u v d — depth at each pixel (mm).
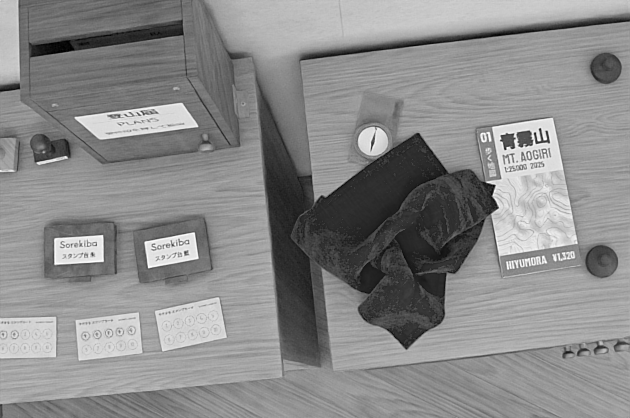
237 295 1218
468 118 1280
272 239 1343
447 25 1282
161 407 2091
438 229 1227
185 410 2085
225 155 1256
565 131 1265
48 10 992
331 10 1190
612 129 1260
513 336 1218
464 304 1231
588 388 2022
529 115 1273
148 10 982
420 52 1303
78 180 1267
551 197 1244
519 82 1284
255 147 1255
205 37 1048
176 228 1226
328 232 1249
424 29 1288
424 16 1241
